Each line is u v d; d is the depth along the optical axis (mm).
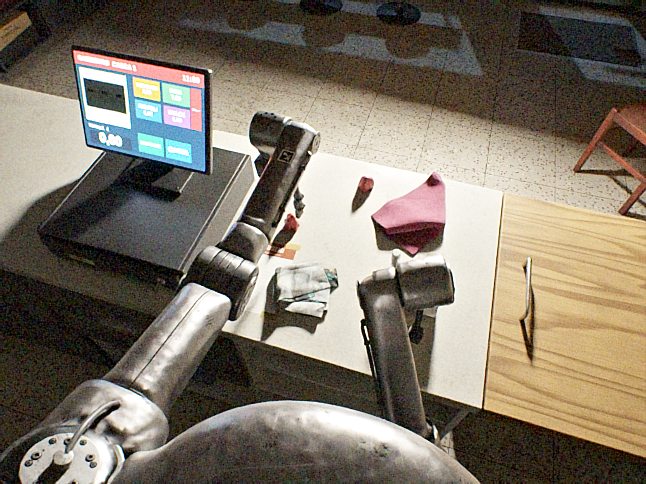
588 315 1057
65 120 1487
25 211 1254
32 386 1913
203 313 596
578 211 1245
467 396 946
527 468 1718
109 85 1043
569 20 3669
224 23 3672
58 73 3268
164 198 1148
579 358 995
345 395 1471
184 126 1037
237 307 679
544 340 1020
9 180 1325
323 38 3531
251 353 1290
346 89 3138
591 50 3404
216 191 1161
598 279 1115
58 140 1429
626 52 3387
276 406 381
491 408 932
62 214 1118
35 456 371
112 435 424
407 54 3393
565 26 3615
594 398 943
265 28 3623
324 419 364
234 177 1190
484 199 1273
